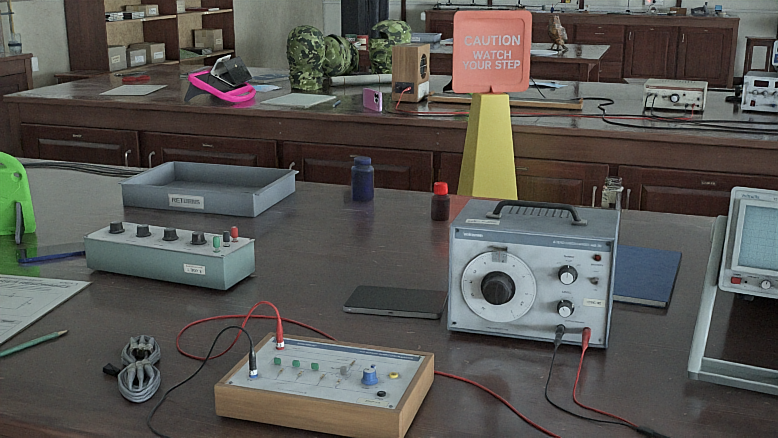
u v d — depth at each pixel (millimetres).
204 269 1483
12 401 1111
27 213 1783
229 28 8979
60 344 1280
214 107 3400
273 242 1752
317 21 11990
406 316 1384
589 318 1251
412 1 11701
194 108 3425
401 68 3466
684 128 2960
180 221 1893
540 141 3038
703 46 10006
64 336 1308
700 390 1144
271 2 10590
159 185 2160
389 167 3236
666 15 10122
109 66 7198
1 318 1366
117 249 1545
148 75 4354
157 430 1046
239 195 1918
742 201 1166
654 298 1425
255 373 1083
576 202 3042
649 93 3333
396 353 1153
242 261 1524
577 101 3377
